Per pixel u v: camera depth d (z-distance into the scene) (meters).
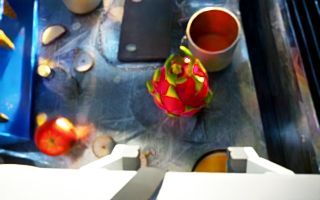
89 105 0.466
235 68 0.451
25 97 0.483
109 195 0.094
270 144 0.514
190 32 0.426
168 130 0.434
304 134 0.342
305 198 0.092
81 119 0.460
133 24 0.486
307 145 0.336
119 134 0.443
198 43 0.473
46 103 0.478
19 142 0.459
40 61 0.506
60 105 0.473
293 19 0.312
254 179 0.104
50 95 0.482
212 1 0.496
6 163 0.454
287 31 0.320
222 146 0.416
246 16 0.587
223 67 0.439
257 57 0.537
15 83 0.495
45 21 0.533
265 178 0.105
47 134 0.399
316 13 0.271
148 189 0.090
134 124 0.445
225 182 0.102
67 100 0.474
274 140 0.485
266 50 0.472
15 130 0.466
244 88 0.439
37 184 0.101
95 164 0.134
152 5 0.493
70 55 0.501
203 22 0.435
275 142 0.480
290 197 0.092
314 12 0.274
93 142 0.434
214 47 0.467
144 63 0.476
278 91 0.433
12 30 0.533
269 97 0.486
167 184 0.101
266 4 0.433
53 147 0.402
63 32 0.508
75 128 0.456
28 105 0.477
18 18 0.540
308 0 0.284
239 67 0.451
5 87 0.495
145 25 0.482
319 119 0.273
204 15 0.415
